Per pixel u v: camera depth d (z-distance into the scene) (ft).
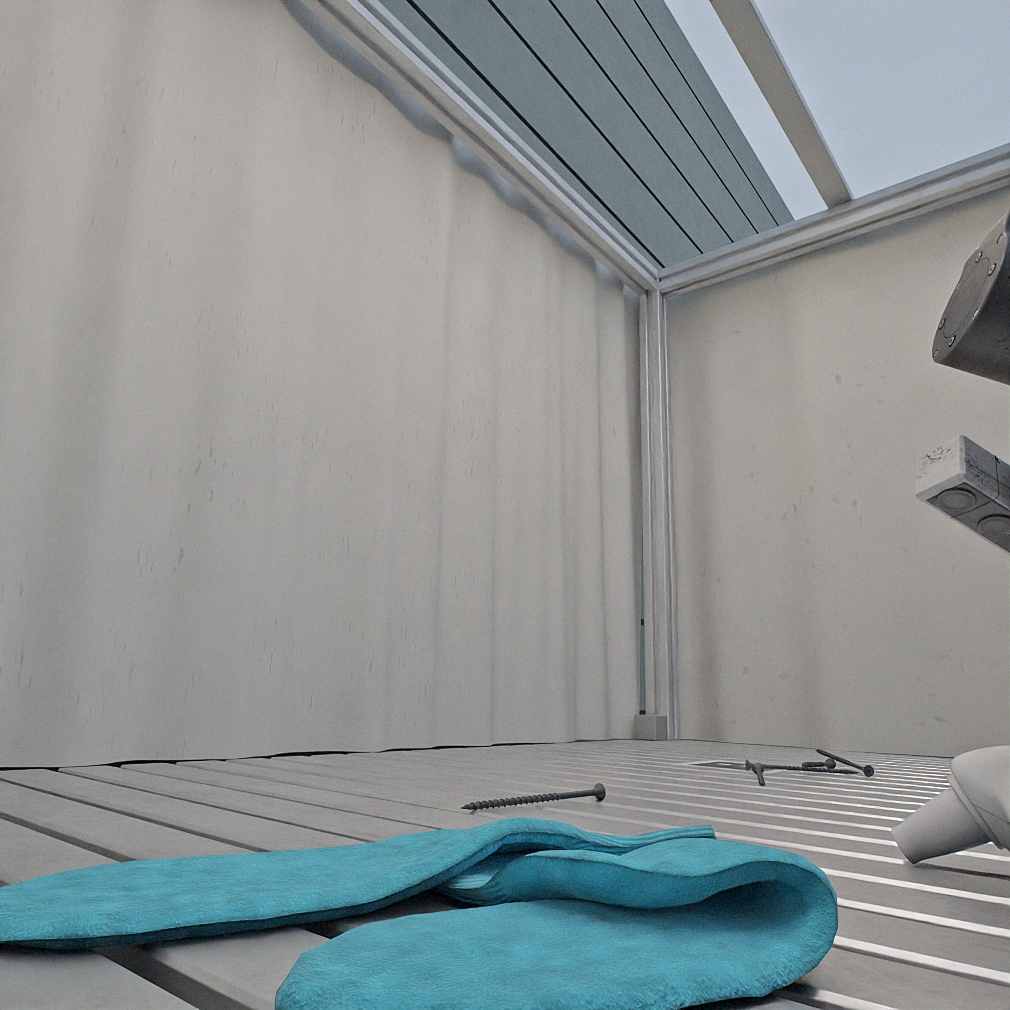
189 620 1.999
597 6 5.341
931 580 3.262
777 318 3.989
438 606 2.826
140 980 0.491
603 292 4.220
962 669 3.107
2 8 1.866
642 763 2.279
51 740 1.685
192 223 2.196
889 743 3.203
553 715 3.189
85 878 0.657
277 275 2.375
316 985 0.436
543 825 0.759
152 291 2.035
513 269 3.516
